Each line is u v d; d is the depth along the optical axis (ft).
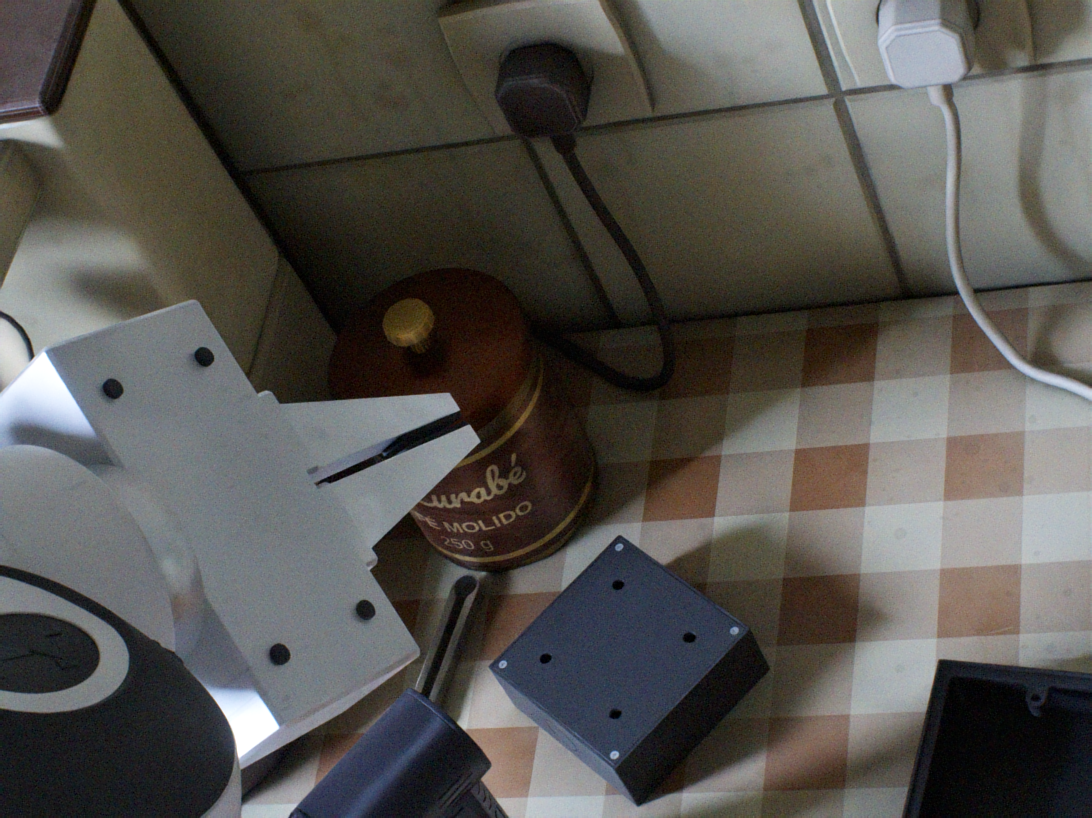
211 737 1.654
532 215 3.729
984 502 3.475
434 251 3.840
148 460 2.155
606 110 3.465
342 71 3.520
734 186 3.606
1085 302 3.628
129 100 3.260
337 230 3.832
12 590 1.713
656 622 3.403
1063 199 3.526
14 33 3.157
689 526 3.630
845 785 3.277
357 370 3.508
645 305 3.878
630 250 3.591
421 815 2.943
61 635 1.667
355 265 3.901
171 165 3.358
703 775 3.363
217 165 3.491
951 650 3.347
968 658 3.330
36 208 3.245
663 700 3.321
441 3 3.374
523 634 3.471
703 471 3.684
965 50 3.156
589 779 3.423
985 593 3.383
